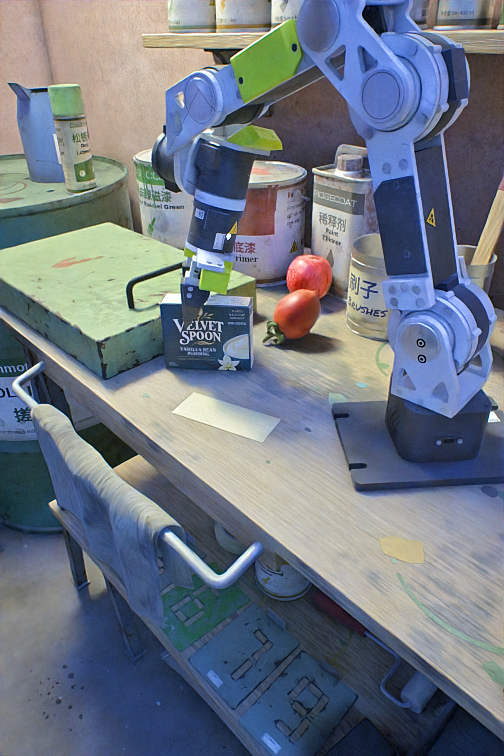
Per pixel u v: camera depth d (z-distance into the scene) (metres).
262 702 0.832
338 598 0.427
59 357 0.729
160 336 0.714
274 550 0.474
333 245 0.829
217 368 0.691
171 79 1.190
